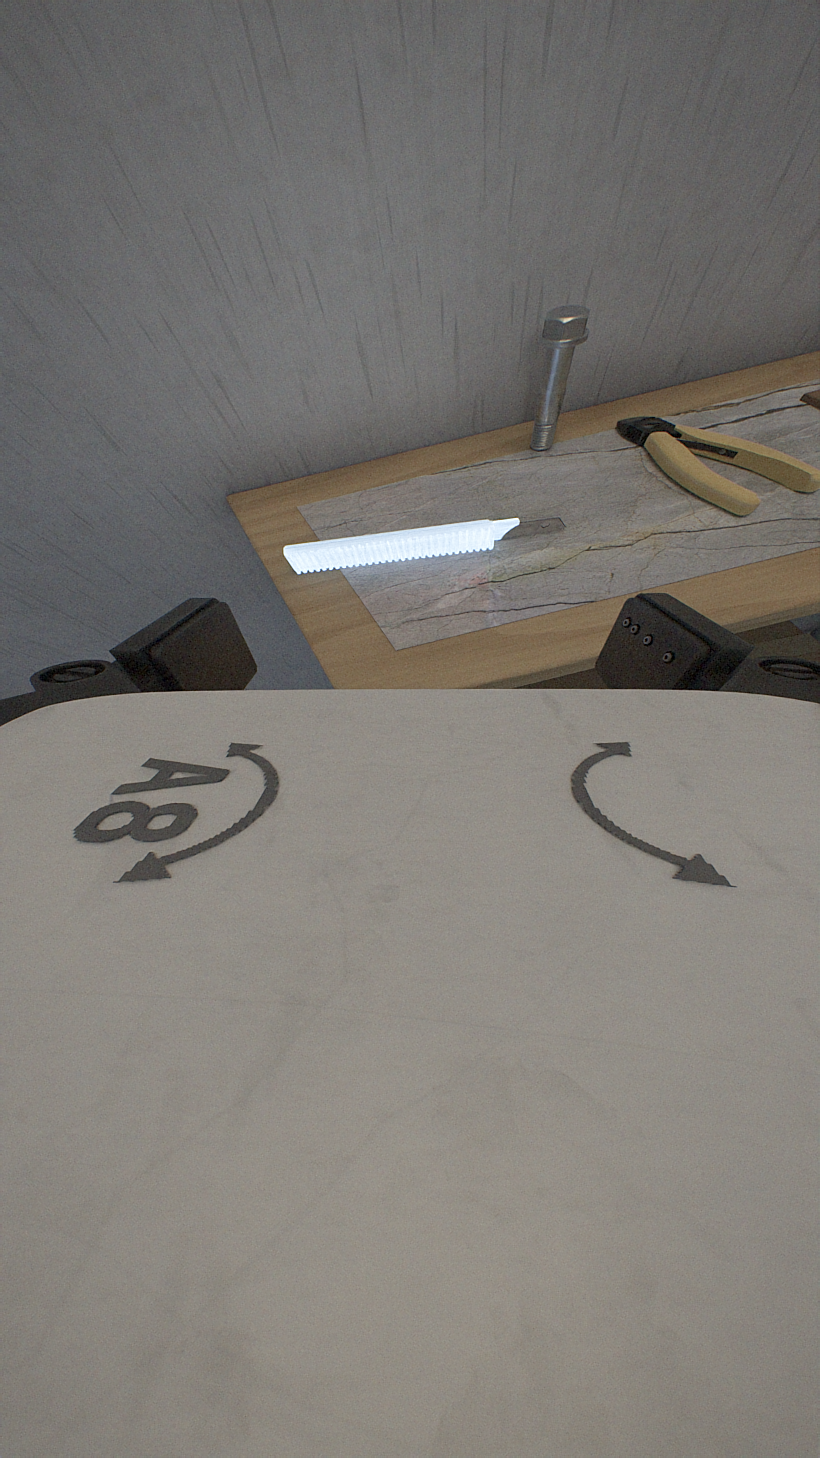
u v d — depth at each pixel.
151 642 0.078
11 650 0.367
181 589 0.343
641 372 0.256
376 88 0.138
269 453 0.249
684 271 0.209
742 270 0.215
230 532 0.299
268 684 0.558
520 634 0.198
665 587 0.201
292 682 0.570
